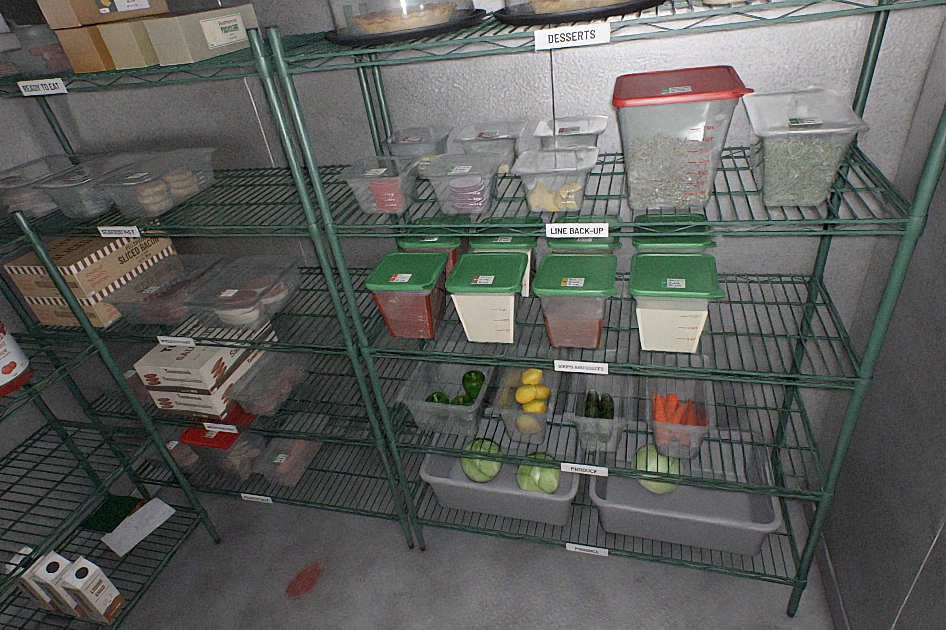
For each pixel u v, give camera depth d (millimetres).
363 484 2340
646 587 1825
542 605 1817
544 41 992
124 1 1349
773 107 1381
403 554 2038
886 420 1386
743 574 1656
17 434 1917
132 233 1518
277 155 1823
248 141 1822
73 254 1788
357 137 1713
